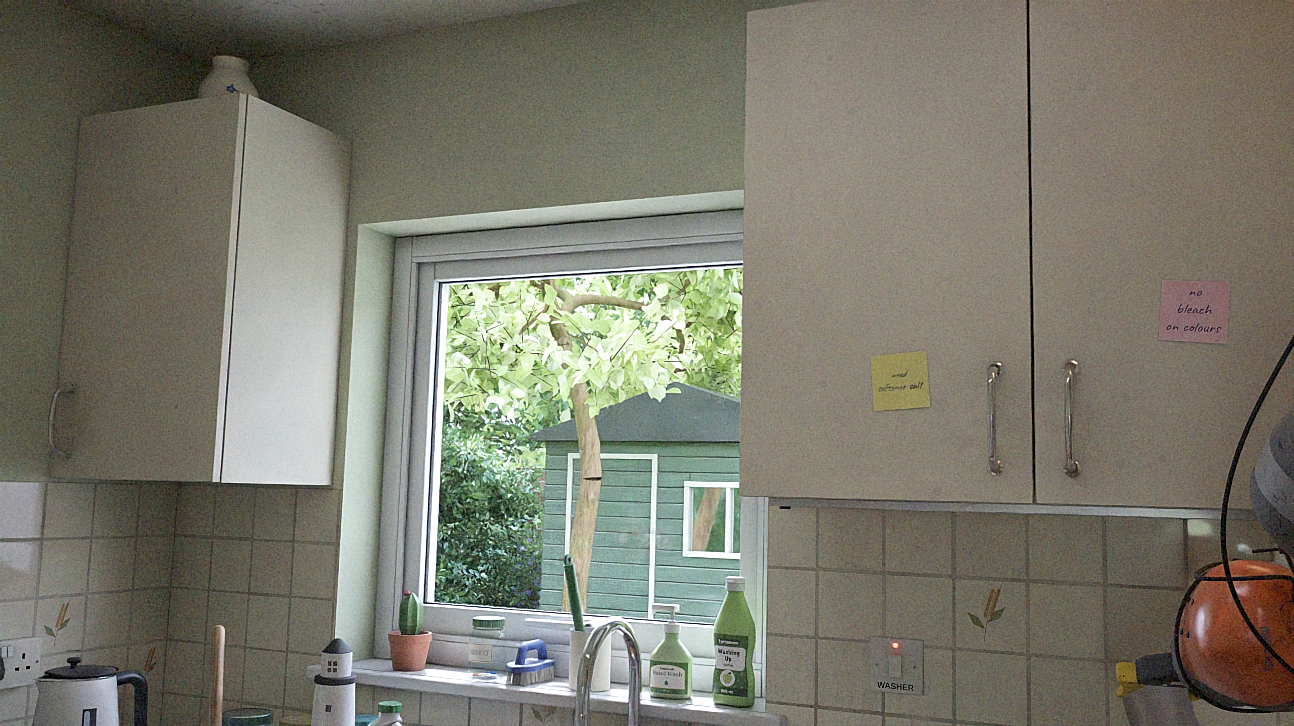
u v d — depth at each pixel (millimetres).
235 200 2064
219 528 2397
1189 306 1385
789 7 1650
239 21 2311
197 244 2079
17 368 2120
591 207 2151
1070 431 1384
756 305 1618
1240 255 1370
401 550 2351
